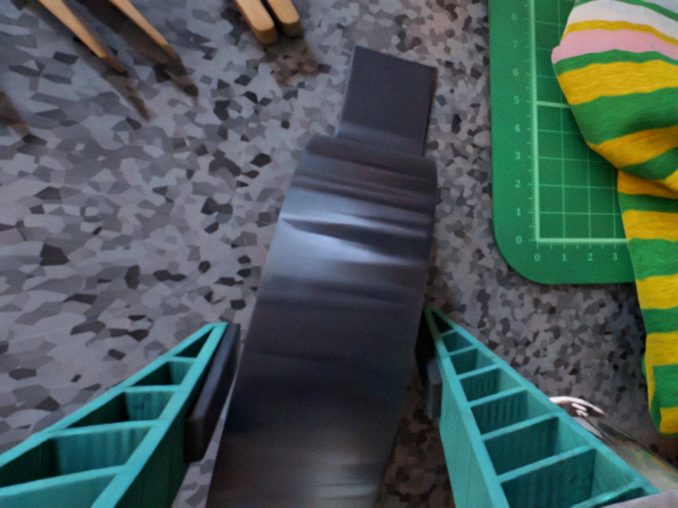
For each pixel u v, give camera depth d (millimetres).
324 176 107
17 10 155
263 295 93
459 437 87
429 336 118
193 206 161
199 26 166
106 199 155
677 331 192
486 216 192
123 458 82
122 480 71
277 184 169
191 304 159
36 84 154
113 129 157
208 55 166
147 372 94
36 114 153
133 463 73
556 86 204
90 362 151
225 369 101
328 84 177
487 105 196
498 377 103
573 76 190
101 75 158
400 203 110
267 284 93
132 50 160
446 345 116
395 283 101
